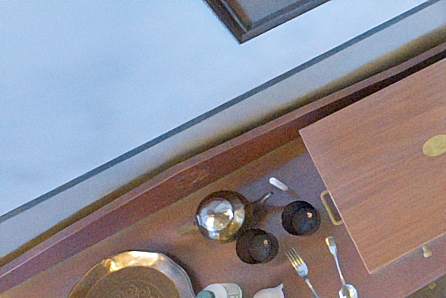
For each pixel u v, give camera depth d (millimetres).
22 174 878
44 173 910
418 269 1180
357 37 1060
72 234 1084
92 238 1157
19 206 965
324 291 1167
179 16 733
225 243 1140
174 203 1222
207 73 896
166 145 1048
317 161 1115
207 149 1164
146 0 674
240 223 1122
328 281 1173
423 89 1158
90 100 796
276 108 1160
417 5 1074
